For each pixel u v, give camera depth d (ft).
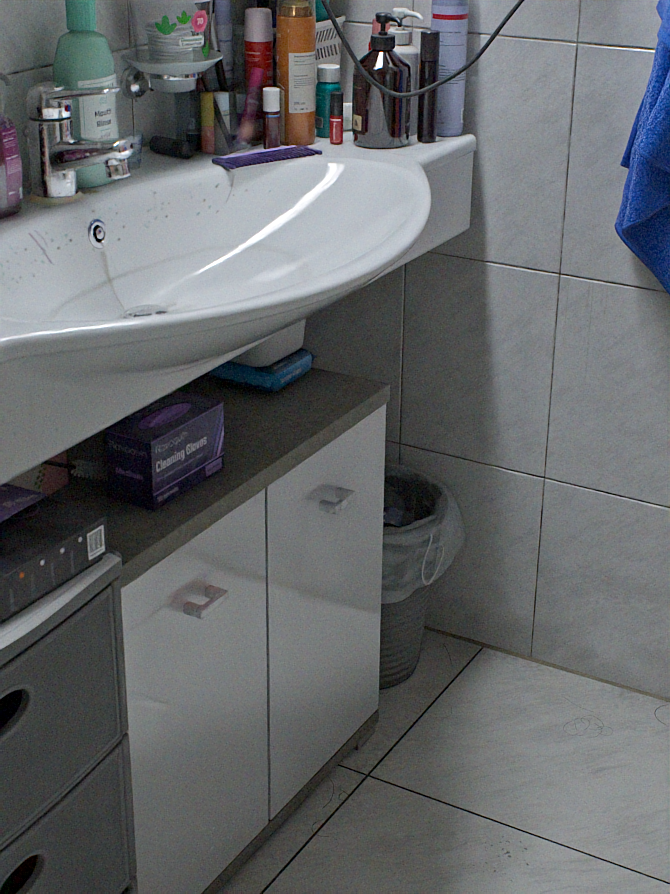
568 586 7.503
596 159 6.620
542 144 6.725
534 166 6.783
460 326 7.283
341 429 6.096
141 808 5.347
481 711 7.337
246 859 6.196
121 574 4.886
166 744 5.408
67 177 5.575
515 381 7.236
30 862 5.029
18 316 4.993
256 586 5.762
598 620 7.484
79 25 5.595
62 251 5.436
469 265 7.137
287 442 5.828
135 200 5.801
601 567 7.364
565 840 6.435
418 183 5.975
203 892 5.925
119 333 4.347
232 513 5.475
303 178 6.274
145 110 6.395
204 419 5.398
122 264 5.736
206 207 6.060
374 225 5.909
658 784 6.808
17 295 5.090
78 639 4.580
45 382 4.410
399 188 6.044
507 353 7.203
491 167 6.895
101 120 5.736
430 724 7.229
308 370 6.491
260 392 6.313
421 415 7.588
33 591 4.355
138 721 5.202
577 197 6.730
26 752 4.443
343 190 6.230
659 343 6.780
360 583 6.622
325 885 6.153
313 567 6.169
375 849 6.366
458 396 7.433
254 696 5.945
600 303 6.859
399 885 6.157
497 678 7.614
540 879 6.201
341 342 7.680
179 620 5.302
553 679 7.611
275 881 6.172
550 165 6.742
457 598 7.887
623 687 7.541
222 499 5.363
